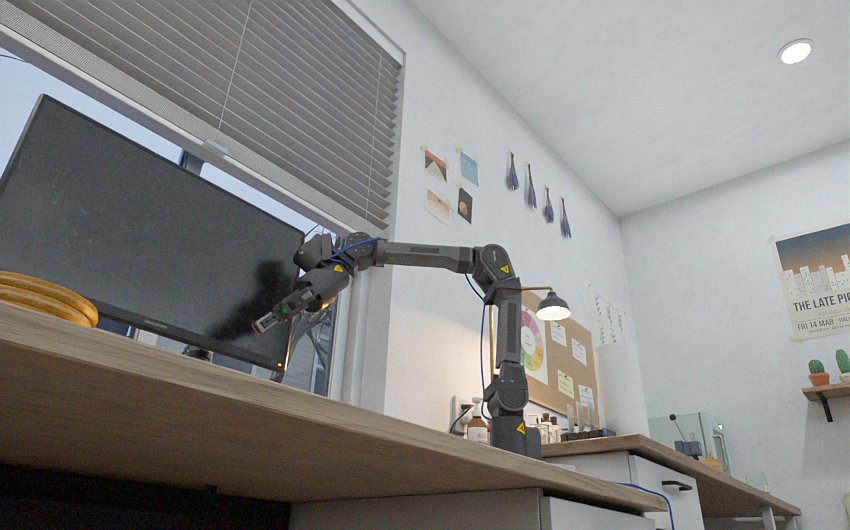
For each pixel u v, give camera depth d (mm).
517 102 2951
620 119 3037
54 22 1230
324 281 1080
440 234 2107
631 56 2668
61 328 387
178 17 1517
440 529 961
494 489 921
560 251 2936
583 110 2987
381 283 1844
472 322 2108
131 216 967
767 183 3312
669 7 2433
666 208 3667
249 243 1143
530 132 3075
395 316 1778
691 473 1664
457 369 1953
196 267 1036
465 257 1181
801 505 2651
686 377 3195
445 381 1882
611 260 3515
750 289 3153
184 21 1528
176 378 439
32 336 373
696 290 3343
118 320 904
